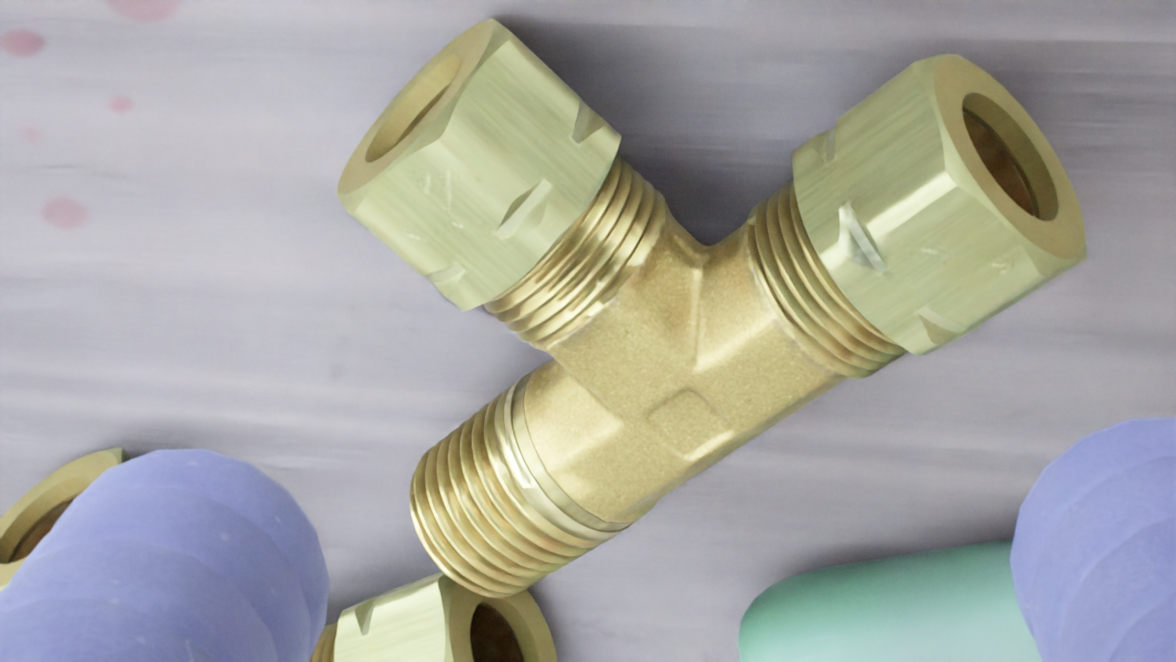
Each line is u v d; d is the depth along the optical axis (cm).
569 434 14.0
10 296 16.0
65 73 14.6
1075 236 12.7
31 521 16.5
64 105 14.8
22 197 15.4
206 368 16.1
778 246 12.9
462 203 12.6
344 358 15.7
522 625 16.4
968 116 13.0
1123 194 13.7
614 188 13.1
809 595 15.5
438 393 15.8
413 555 16.9
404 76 14.2
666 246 13.3
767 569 16.3
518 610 16.4
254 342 15.8
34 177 15.2
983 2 13.1
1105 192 13.7
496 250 12.8
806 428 15.4
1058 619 8.6
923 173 12.1
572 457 14.0
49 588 8.2
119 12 14.3
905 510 15.7
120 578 8.2
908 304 12.5
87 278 15.7
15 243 15.7
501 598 16.2
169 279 15.6
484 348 15.4
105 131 14.9
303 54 14.2
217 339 15.9
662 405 13.6
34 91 14.8
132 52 14.4
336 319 15.5
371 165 13.0
